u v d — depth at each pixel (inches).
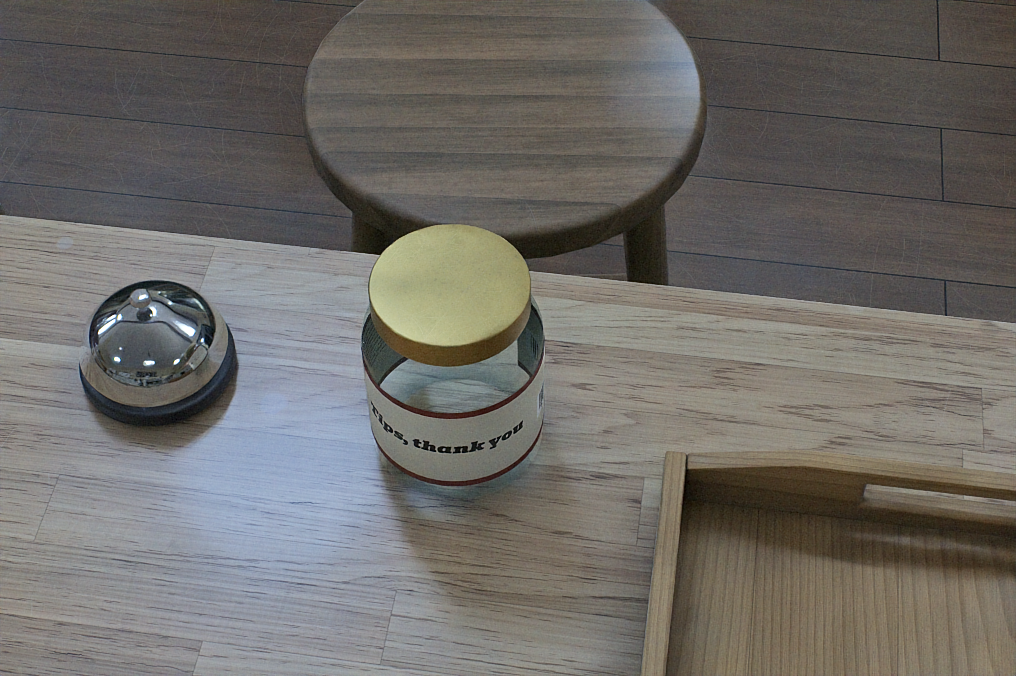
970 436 33.77
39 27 97.00
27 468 33.51
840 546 31.72
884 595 31.03
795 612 30.82
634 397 34.50
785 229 86.04
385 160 49.59
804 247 85.22
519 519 32.62
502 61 52.37
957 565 31.42
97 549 32.27
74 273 36.87
